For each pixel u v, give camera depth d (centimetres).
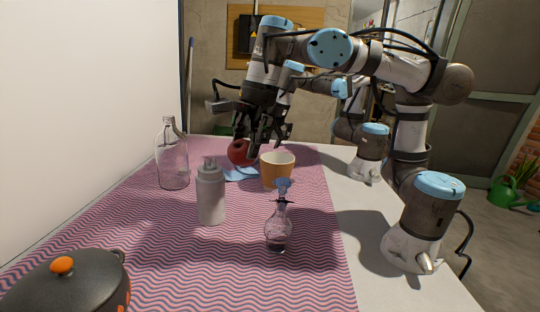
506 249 150.3
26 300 27.9
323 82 70.9
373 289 43.0
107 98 67.8
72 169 57.7
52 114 50.5
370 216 65.6
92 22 57.8
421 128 49.2
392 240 49.8
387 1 92.2
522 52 181.9
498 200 199.7
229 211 65.5
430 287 43.3
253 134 49.6
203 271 45.9
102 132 67.5
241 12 200.7
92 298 29.3
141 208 64.1
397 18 451.7
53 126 51.1
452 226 172.5
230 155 52.7
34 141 47.0
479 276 128.8
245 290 42.3
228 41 211.7
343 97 68.5
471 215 186.7
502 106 210.0
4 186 42.1
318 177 87.0
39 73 46.3
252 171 85.6
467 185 232.0
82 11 54.4
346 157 106.6
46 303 27.6
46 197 50.8
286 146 115.9
